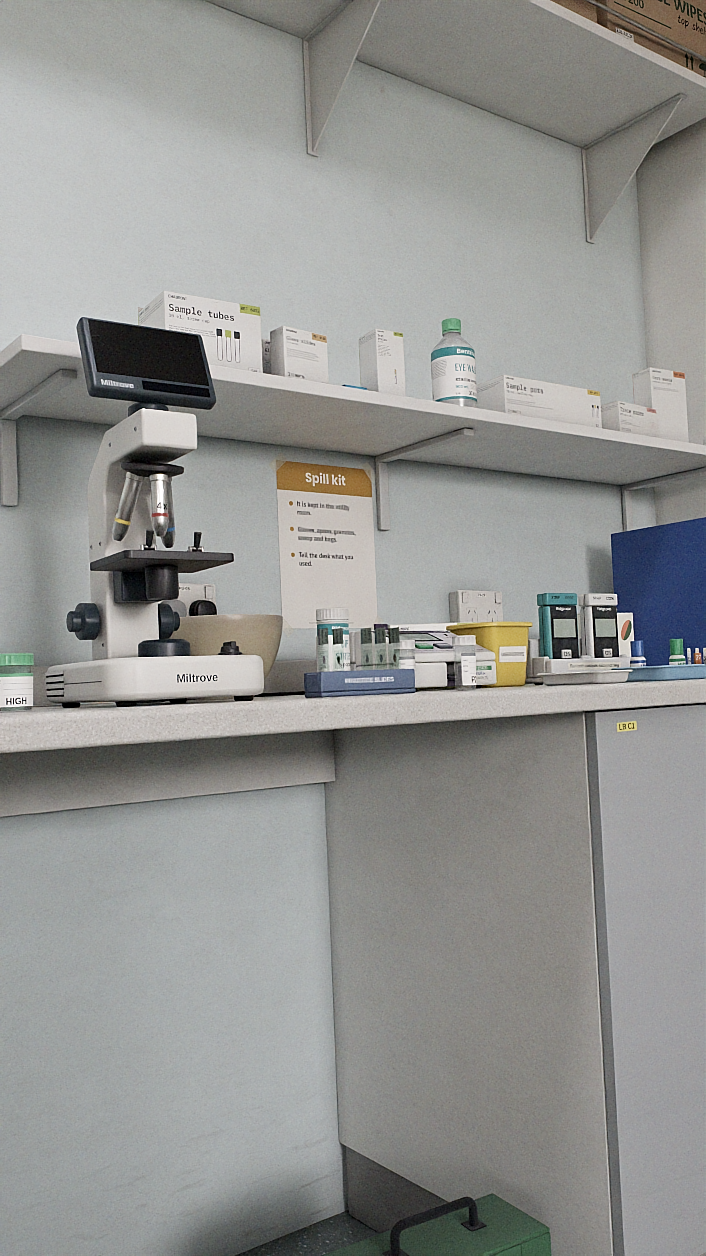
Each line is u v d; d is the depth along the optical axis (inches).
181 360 50.80
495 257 88.28
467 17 76.13
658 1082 56.04
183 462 69.76
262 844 71.37
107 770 63.75
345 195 79.29
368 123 81.09
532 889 58.61
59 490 64.62
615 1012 54.43
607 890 54.69
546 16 76.40
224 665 46.47
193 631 59.70
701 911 59.13
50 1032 62.10
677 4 86.88
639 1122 54.96
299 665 73.24
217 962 68.80
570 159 94.74
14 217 64.09
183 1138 66.59
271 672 71.86
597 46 80.31
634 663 63.62
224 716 41.25
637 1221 54.37
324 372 63.78
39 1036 61.71
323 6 74.21
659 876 57.20
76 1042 62.97
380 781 69.49
